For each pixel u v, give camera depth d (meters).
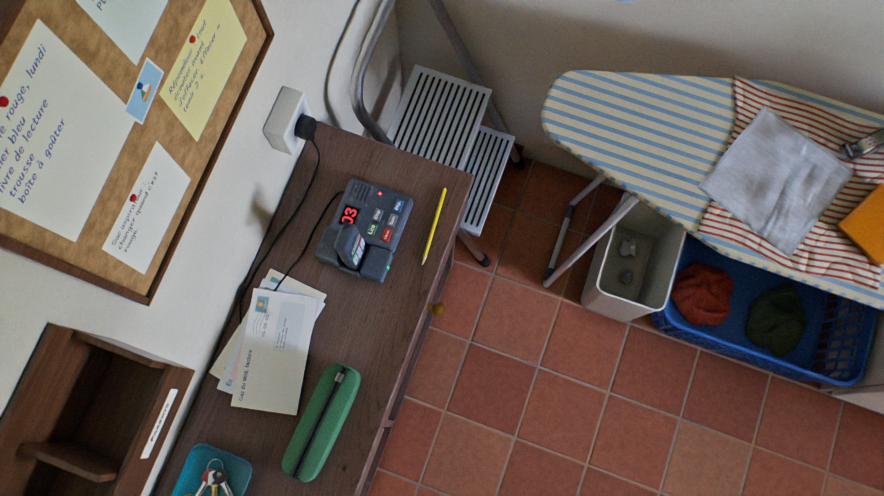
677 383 2.063
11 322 0.691
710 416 2.040
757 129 1.295
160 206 0.869
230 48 0.904
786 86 1.319
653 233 2.120
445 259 1.442
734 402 2.049
